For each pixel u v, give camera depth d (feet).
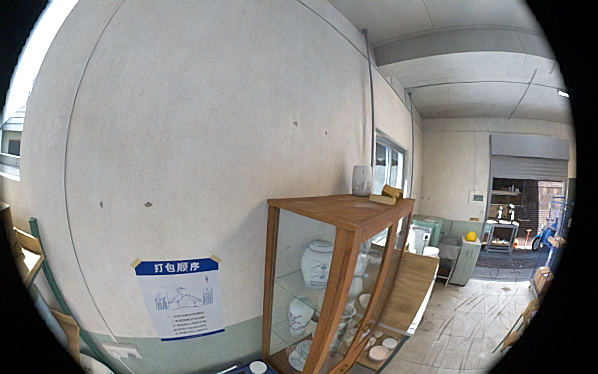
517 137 3.881
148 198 1.363
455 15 1.886
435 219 6.700
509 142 4.425
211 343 1.607
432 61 3.351
